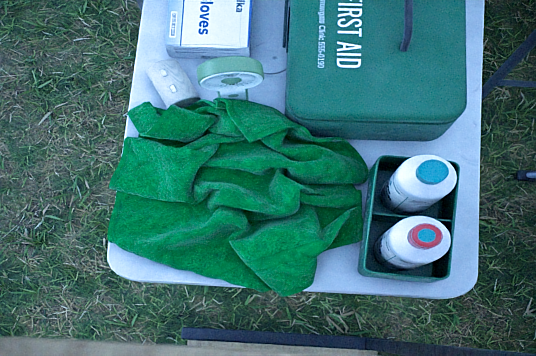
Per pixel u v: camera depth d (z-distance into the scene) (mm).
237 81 968
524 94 1862
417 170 895
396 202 991
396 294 1028
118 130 1838
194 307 1729
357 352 1496
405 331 1716
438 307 1729
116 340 1710
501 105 1855
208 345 1498
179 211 1051
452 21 997
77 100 1857
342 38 990
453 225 980
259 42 1121
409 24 958
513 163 1817
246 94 1024
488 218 1768
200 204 1053
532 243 1768
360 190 1058
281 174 1015
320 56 984
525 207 1790
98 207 1788
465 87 976
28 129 1822
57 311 1726
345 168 1030
